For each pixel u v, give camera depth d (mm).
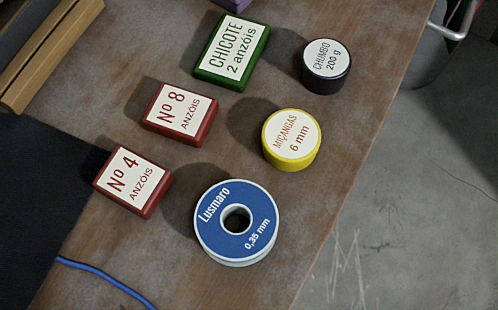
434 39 1156
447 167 1328
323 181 424
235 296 387
